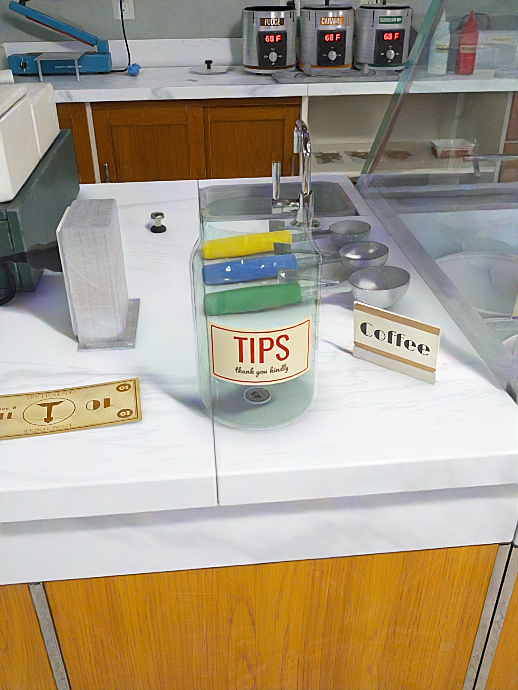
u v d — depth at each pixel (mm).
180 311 725
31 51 2268
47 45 2263
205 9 2274
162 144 2104
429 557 599
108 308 645
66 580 568
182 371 621
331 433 539
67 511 501
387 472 514
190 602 597
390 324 592
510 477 530
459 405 571
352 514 557
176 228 947
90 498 497
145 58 2315
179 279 797
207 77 2124
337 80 2026
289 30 2089
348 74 2116
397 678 690
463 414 559
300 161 2166
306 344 513
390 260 842
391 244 888
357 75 2118
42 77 2153
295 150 975
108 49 2198
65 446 527
